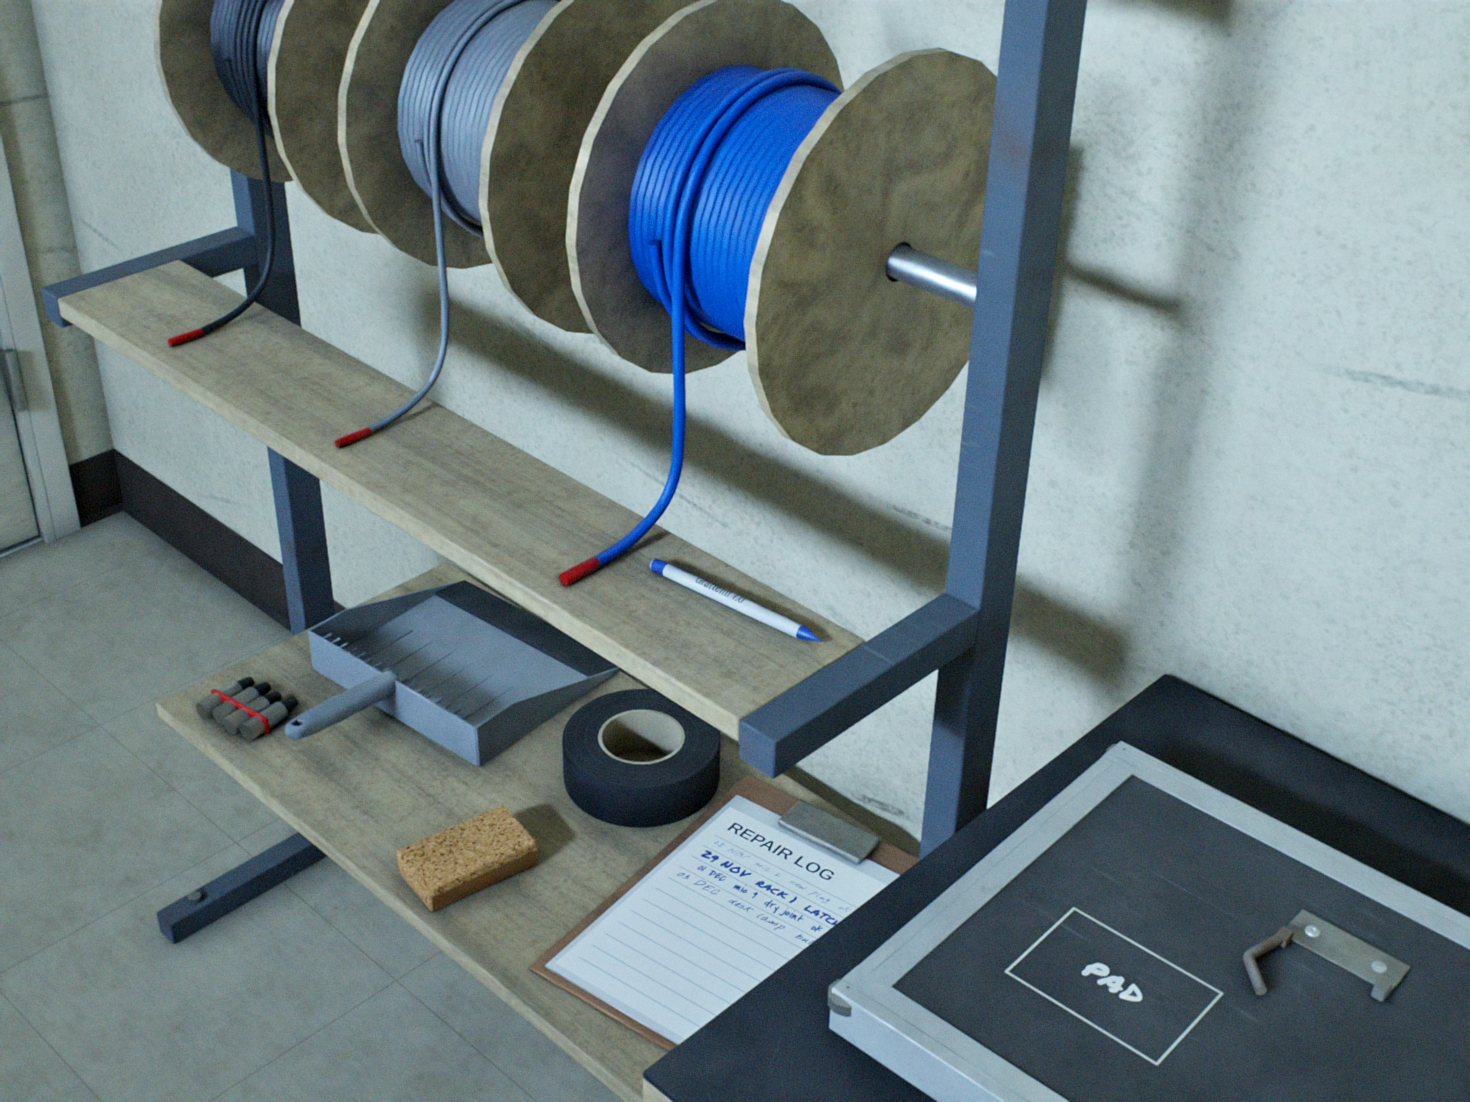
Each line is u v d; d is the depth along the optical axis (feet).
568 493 4.394
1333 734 4.398
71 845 7.005
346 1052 6.183
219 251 5.567
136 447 8.672
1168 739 4.437
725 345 4.176
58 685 7.835
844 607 5.490
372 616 6.381
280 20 4.495
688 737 5.726
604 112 3.840
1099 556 4.705
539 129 4.114
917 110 3.727
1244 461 4.280
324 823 5.593
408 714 5.965
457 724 5.799
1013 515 3.966
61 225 8.200
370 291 6.687
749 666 3.829
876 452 5.139
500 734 5.857
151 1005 6.340
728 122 3.853
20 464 8.525
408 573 7.287
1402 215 3.774
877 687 3.831
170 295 5.262
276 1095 6.025
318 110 4.657
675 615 3.978
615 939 5.179
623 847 5.529
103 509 8.943
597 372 5.908
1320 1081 3.423
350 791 5.719
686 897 5.326
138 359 5.007
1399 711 4.241
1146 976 3.637
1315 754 4.400
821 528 5.427
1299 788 4.294
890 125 3.681
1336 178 3.846
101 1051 6.165
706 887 5.362
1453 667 4.096
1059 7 3.337
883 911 3.927
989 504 3.882
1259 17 3.830
